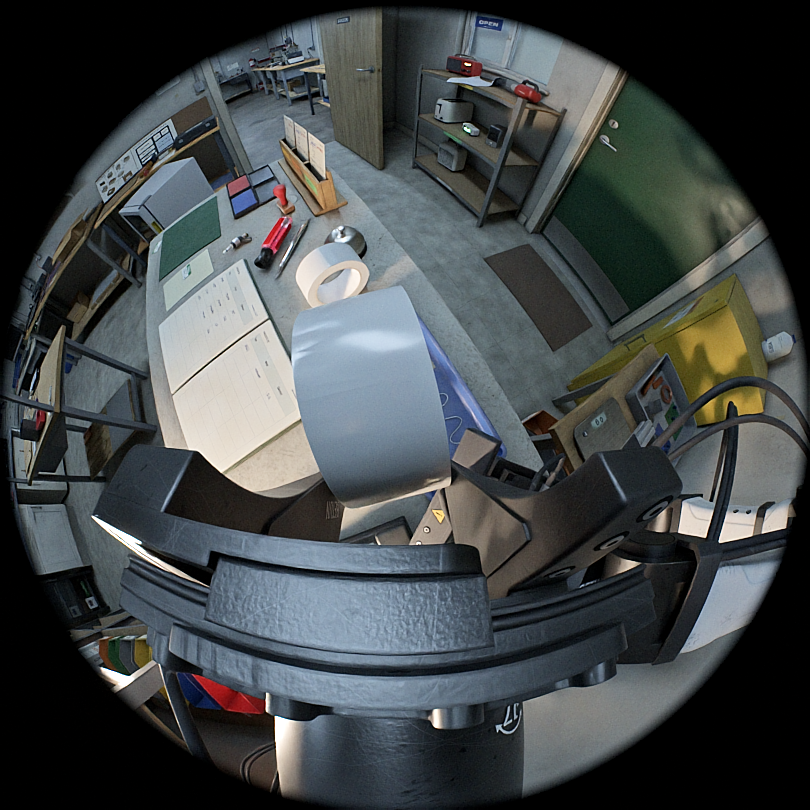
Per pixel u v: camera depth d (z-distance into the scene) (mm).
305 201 482
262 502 53
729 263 427
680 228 636
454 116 1090
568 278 1572
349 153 1770
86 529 1095
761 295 309
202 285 449
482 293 1512
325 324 99
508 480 239
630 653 67
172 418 401
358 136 1509
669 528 226
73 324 1281
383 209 1616
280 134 1902
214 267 457
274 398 401
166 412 402
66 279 888
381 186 1668
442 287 1508
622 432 607
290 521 66
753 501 211
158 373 414
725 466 78
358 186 1665
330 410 91
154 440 1295
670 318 837
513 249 1584
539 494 52
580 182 1024
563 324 1498
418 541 231
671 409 644
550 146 936
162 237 482
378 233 475
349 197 495
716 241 462
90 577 988
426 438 96
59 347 514
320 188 414
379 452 96
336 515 116
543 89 594
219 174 1474
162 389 409
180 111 556
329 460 95
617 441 602
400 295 105
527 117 868
